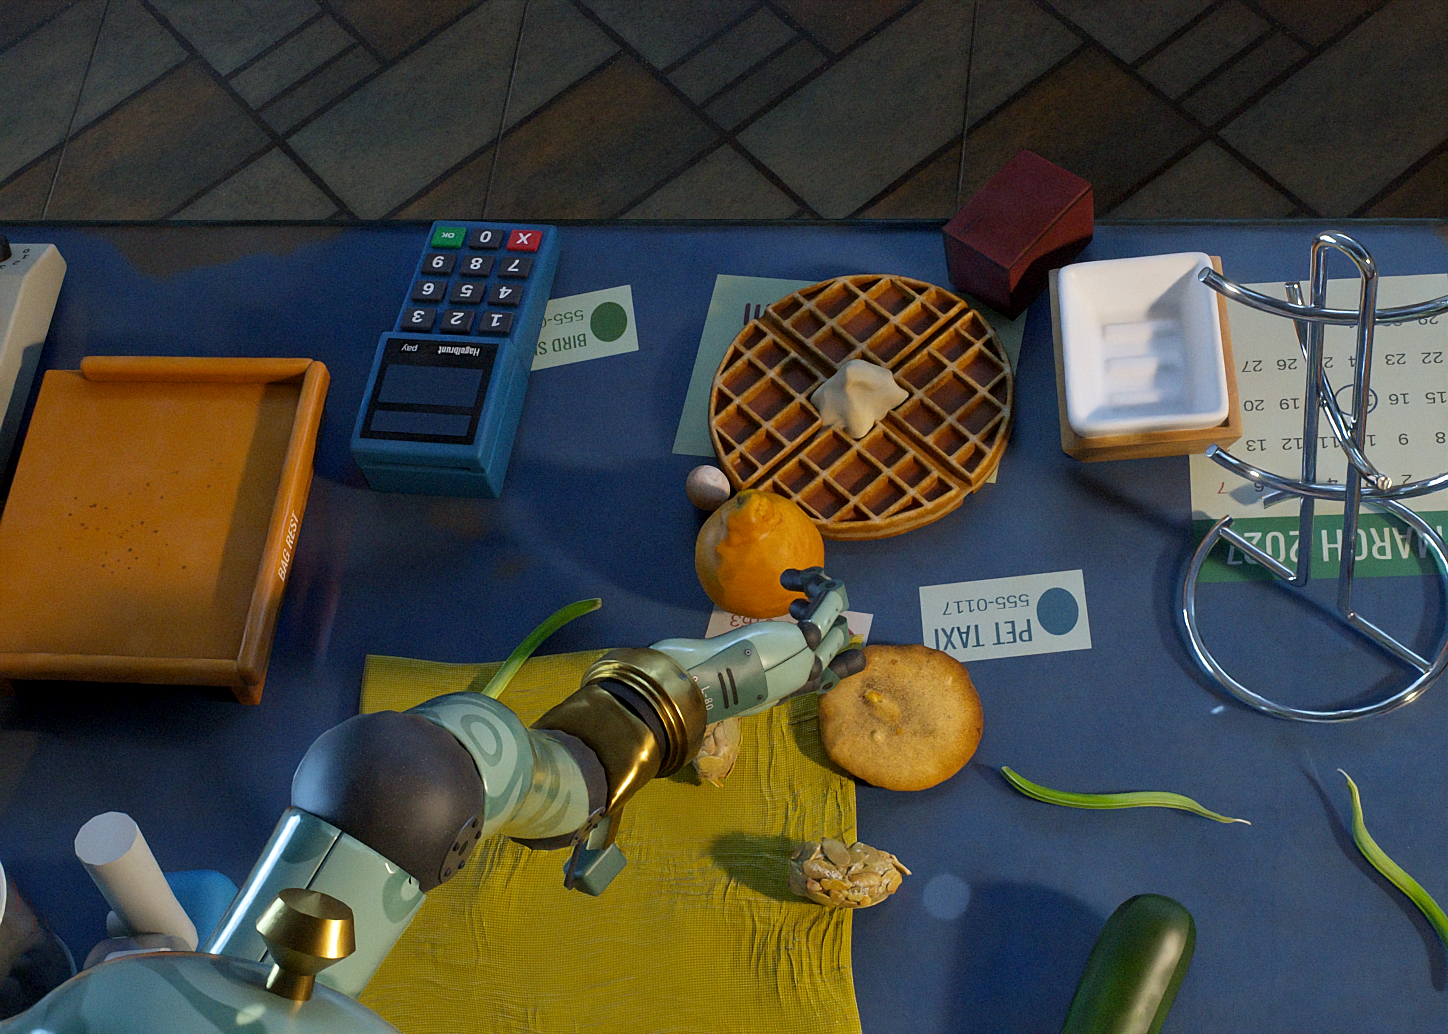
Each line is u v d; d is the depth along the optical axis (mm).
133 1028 584
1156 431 1451
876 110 2835
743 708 1292
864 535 1482
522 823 1126
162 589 1504
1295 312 1194
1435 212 2651
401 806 980
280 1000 606
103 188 2957
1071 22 2854
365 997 1393
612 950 1385
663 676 1244
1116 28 2839
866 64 2870
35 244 1661
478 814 1004
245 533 1514
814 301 1559
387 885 981
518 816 1102
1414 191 2668
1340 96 2744
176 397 1573
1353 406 1236
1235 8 2827
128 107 3014
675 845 1410
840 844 1358
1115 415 1478
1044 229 1517
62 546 1531
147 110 3007
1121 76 2804
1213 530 1448
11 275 1627
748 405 1534
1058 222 1523
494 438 1524
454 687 1481
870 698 1418
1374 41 2774
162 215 2922
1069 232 1540
